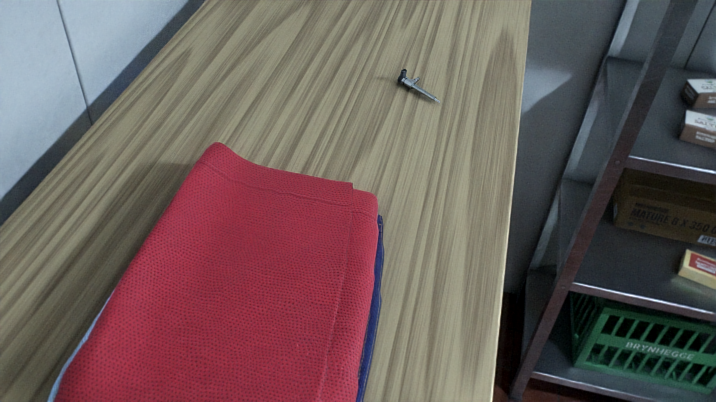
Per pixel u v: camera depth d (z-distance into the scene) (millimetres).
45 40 511
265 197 474
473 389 387
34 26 495
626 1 1540
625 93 1547
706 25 1570
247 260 430
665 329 1781
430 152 547
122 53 626
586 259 1724
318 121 568
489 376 394
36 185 537
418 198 505
